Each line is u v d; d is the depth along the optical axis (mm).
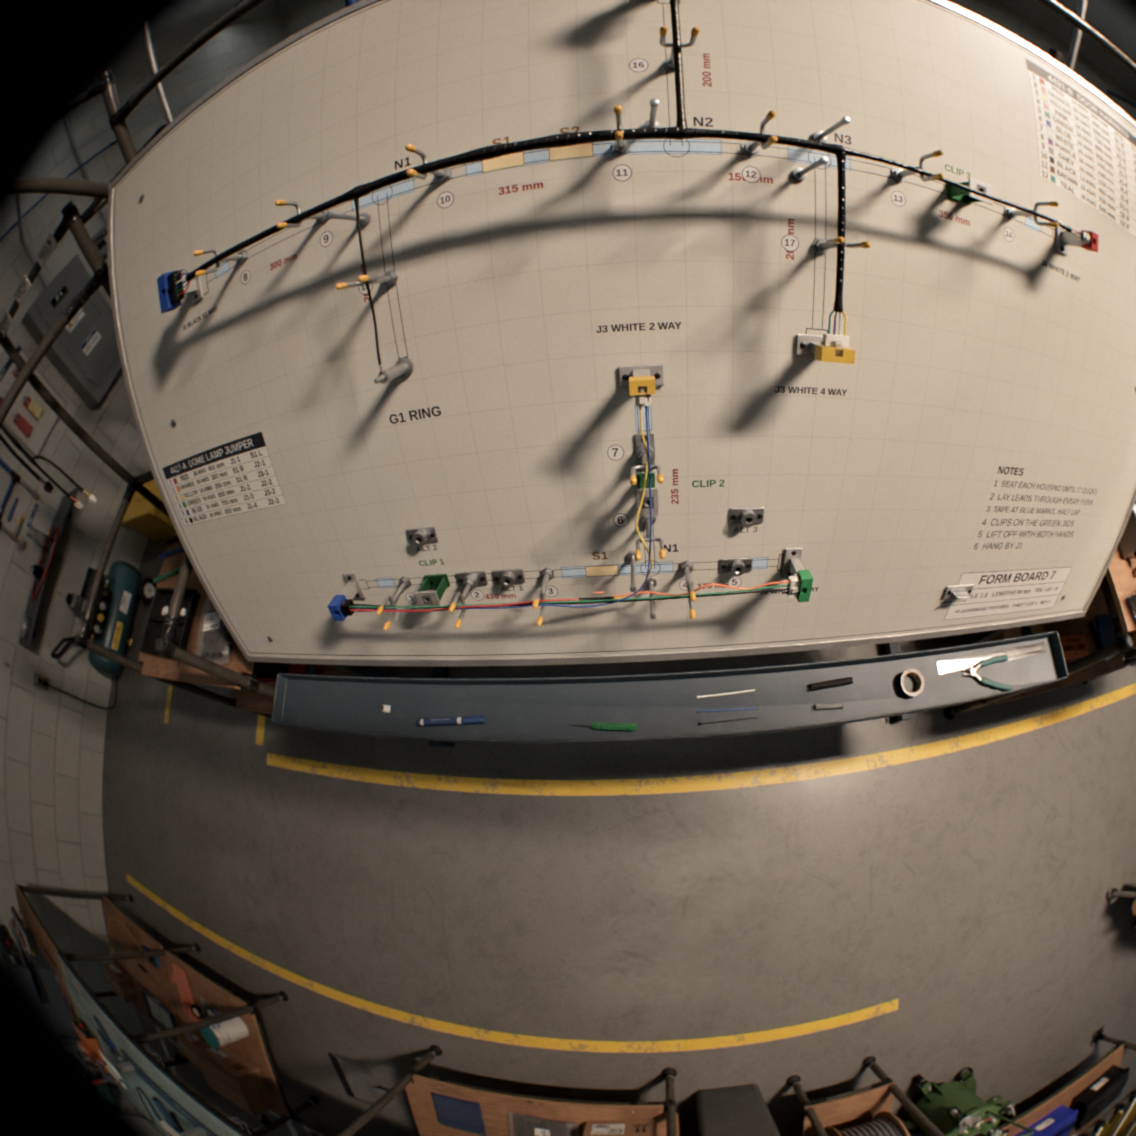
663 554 507
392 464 515
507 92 270
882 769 1362
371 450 501
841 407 496
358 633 679
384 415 477
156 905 957
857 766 1371
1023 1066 710
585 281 410
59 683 984
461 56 230
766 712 764
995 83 208
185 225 258
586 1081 919
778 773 1375
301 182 285
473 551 597
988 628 724
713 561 620
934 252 376
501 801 1347
